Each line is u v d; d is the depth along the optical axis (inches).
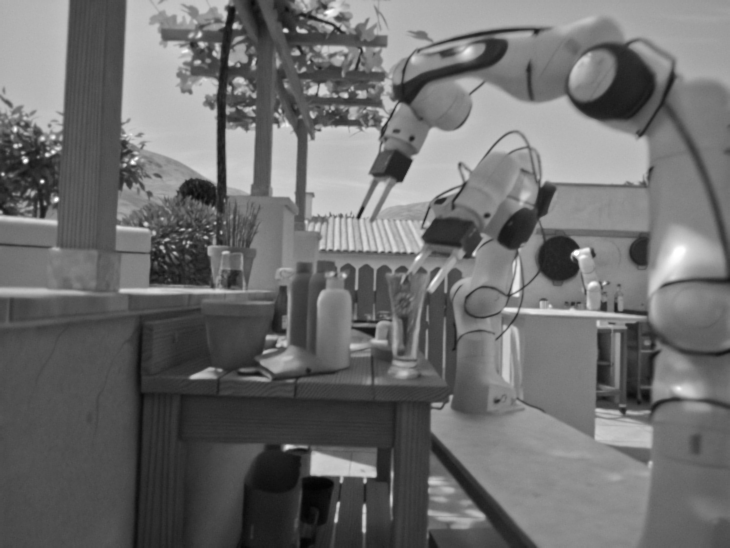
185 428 36.19
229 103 136.99
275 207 86.60
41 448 25.17
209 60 111.75
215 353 38.74
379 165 45.10
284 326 70.34
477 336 58.94
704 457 24.92
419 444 35.38
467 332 59.54
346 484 79.70
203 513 51.42
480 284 56.83
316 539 61.96
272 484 50.18
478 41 35.73
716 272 23.15
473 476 38.26
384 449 81.36
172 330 38.27
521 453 44.11
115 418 32.57
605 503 33.99
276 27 88.06
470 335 59.19
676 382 26.59
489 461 41.73
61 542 27.12
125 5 37.45
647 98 26.96
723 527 24.13
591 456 43.91
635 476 39.33
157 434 35.49
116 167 36.89
